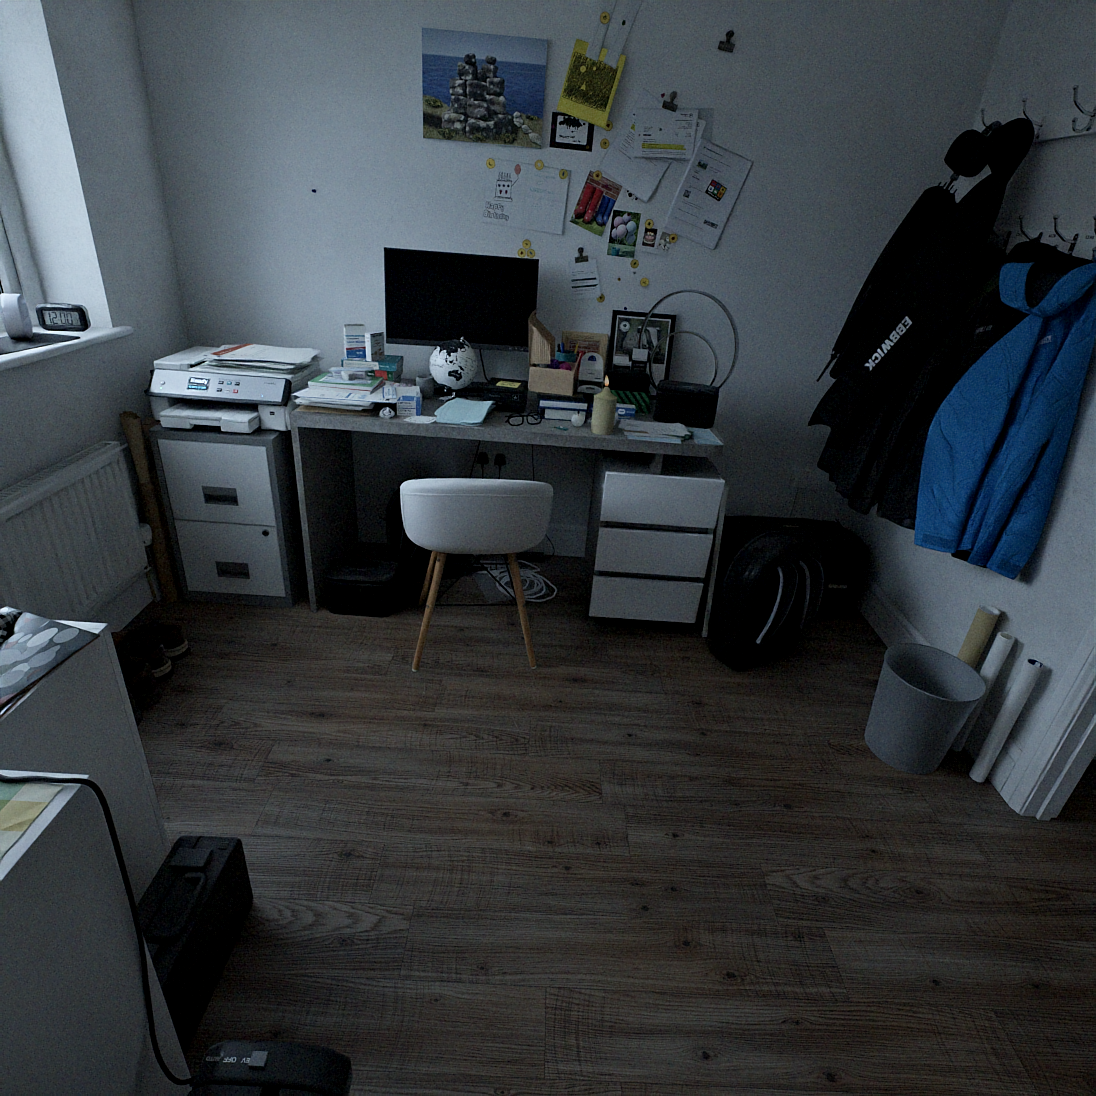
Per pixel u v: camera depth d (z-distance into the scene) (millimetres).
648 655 2293
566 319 2474
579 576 2760
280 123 2193
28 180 1881
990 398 1760
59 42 1768
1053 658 1697
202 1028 1175
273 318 2477
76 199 1902
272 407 2113
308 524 2213
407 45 2096
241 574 2345
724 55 2104
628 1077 1157
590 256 2374
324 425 2046
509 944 1351
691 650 2340
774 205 2297
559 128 2196
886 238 2343
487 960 1319
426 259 2240
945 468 1860
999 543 1776
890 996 1317
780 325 2480
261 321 2482
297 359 2180
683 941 1385
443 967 1301
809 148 2219
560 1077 1150
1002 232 1980
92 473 1902
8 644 1055
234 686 1987
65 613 1833
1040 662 1707
